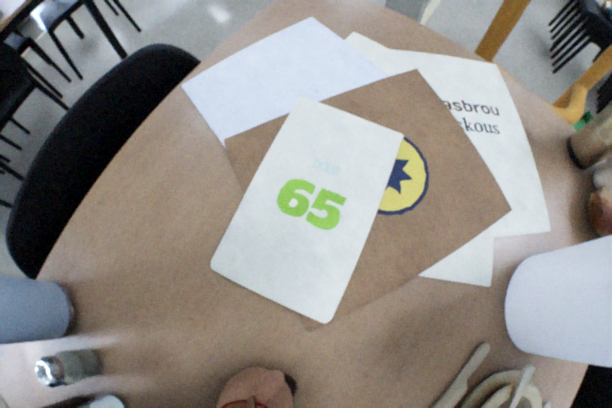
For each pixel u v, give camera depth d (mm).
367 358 265
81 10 1718
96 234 314
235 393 210
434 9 1515
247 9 1502
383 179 324
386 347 268
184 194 329
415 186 323
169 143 354
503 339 260
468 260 294
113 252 306
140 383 253
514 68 1352
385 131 346
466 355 258
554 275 208
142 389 251
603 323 125
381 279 291
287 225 311
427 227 307
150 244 310
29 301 202
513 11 604
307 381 259
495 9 1578
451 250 297
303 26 422
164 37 1450
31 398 227
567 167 333
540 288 221
